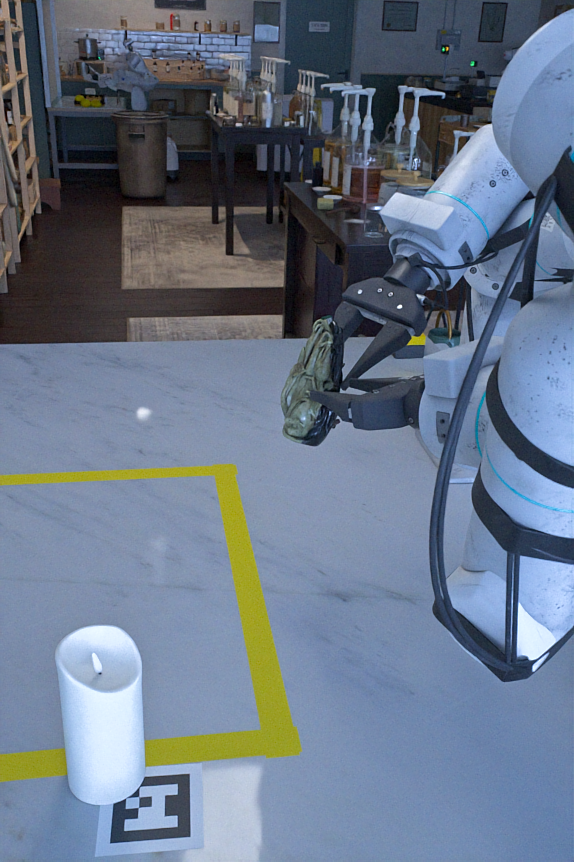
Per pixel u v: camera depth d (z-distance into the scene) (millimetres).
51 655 984
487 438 574
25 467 1395
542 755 871
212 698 928
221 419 1591
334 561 1175
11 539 1200
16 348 1900
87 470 1392
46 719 894
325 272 3467
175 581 1121
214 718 902
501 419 528
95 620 1043
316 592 1109
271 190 7112
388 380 932
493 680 969
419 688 953
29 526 1233
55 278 5500
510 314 1315
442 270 1013
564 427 488
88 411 1604
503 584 636
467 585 668
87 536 1213
